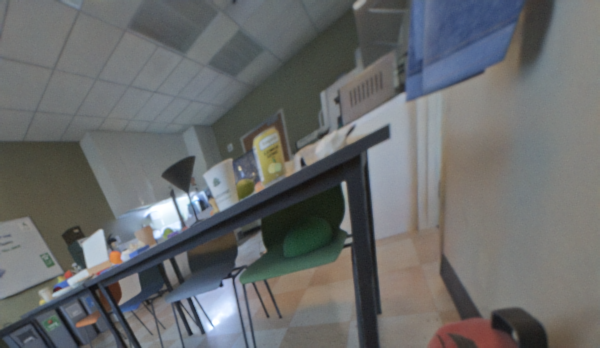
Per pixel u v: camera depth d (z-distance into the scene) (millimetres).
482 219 698
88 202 4000
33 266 3311
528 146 464
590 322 350
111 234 3954
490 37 399
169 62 3198
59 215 3628
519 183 502
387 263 1579
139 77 3199
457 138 861
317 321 1338
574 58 346
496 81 565
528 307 502
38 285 3356
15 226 3174
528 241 485
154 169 4791
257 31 3443
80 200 3895
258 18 3205
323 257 861
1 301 3024
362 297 623
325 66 4474
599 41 306
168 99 4002
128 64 2903
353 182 513
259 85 5090
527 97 456
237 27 3179
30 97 2689
